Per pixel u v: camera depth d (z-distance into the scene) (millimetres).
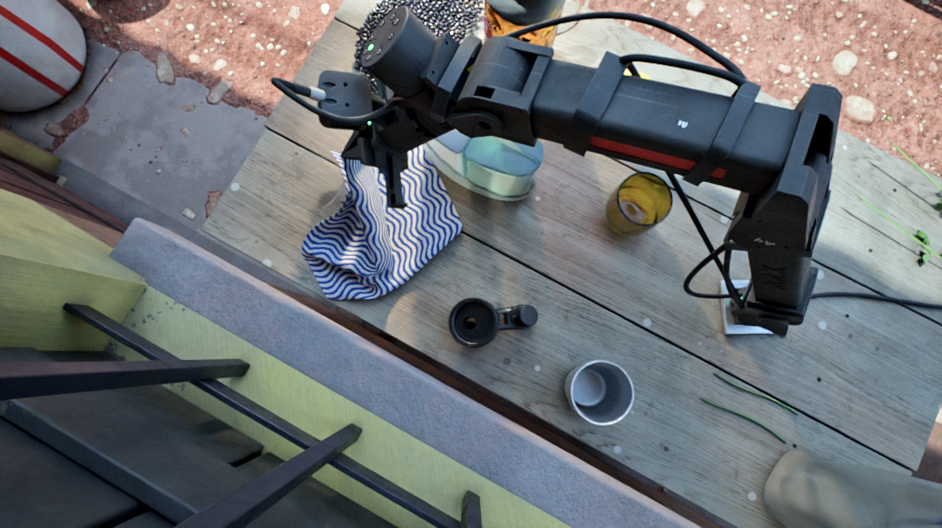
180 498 263
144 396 390
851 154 770
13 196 482
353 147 583
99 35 1590
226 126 1537
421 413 434
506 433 432
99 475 263
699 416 705
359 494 422
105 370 266
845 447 699
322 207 754
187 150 1524
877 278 738
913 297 734
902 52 1593
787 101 1557
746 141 345
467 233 748
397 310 729
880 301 732
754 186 364
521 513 420
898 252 745
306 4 1609
